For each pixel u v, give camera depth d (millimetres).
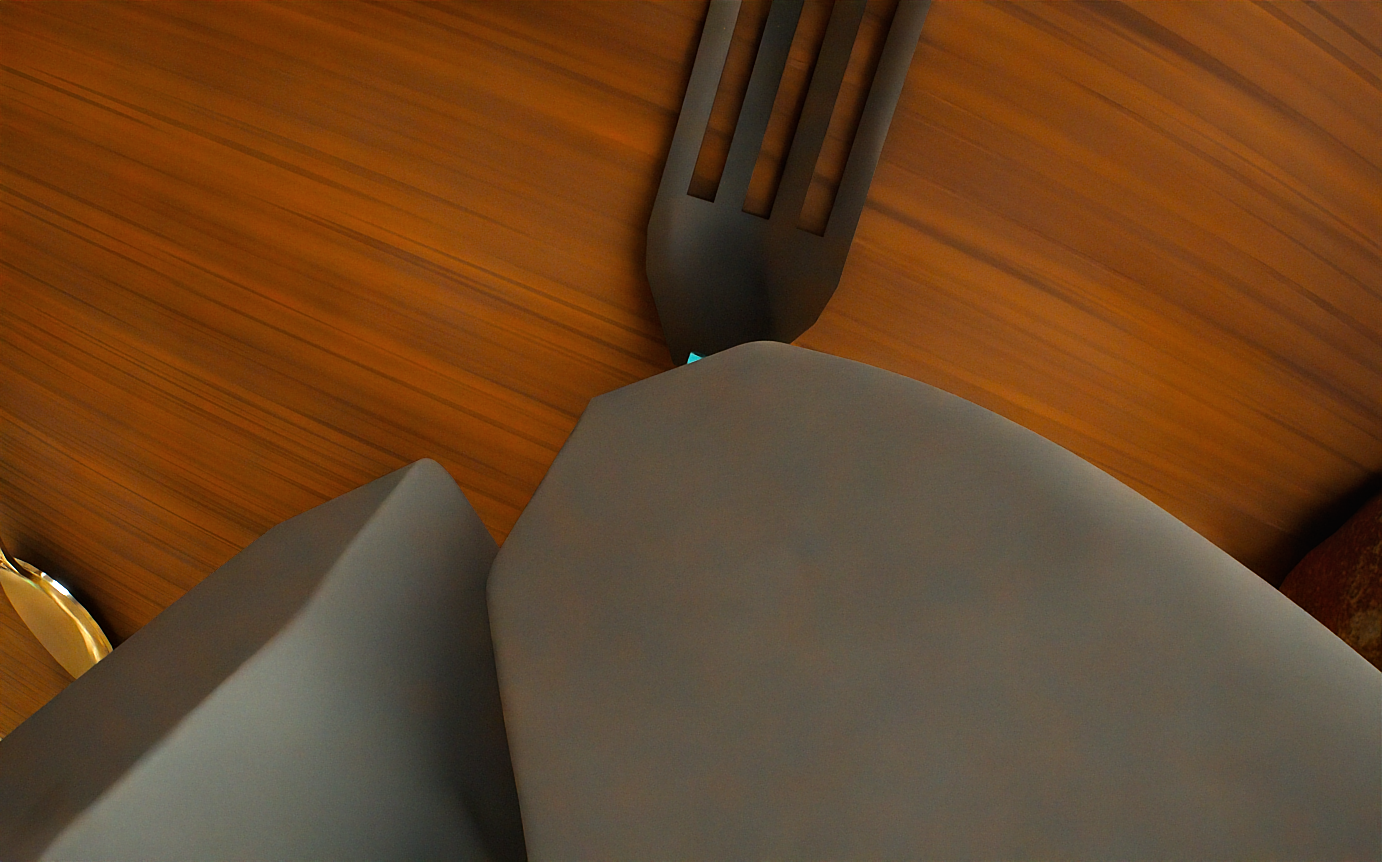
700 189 100
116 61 101
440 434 132
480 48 94
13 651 242
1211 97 81
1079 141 88
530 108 97
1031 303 100
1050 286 98
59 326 136
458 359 122
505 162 102
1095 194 91
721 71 89
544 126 98
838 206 95
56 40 101
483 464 134
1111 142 87
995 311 102
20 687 263
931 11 83
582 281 110
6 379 150
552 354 118
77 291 130
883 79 87
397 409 130
